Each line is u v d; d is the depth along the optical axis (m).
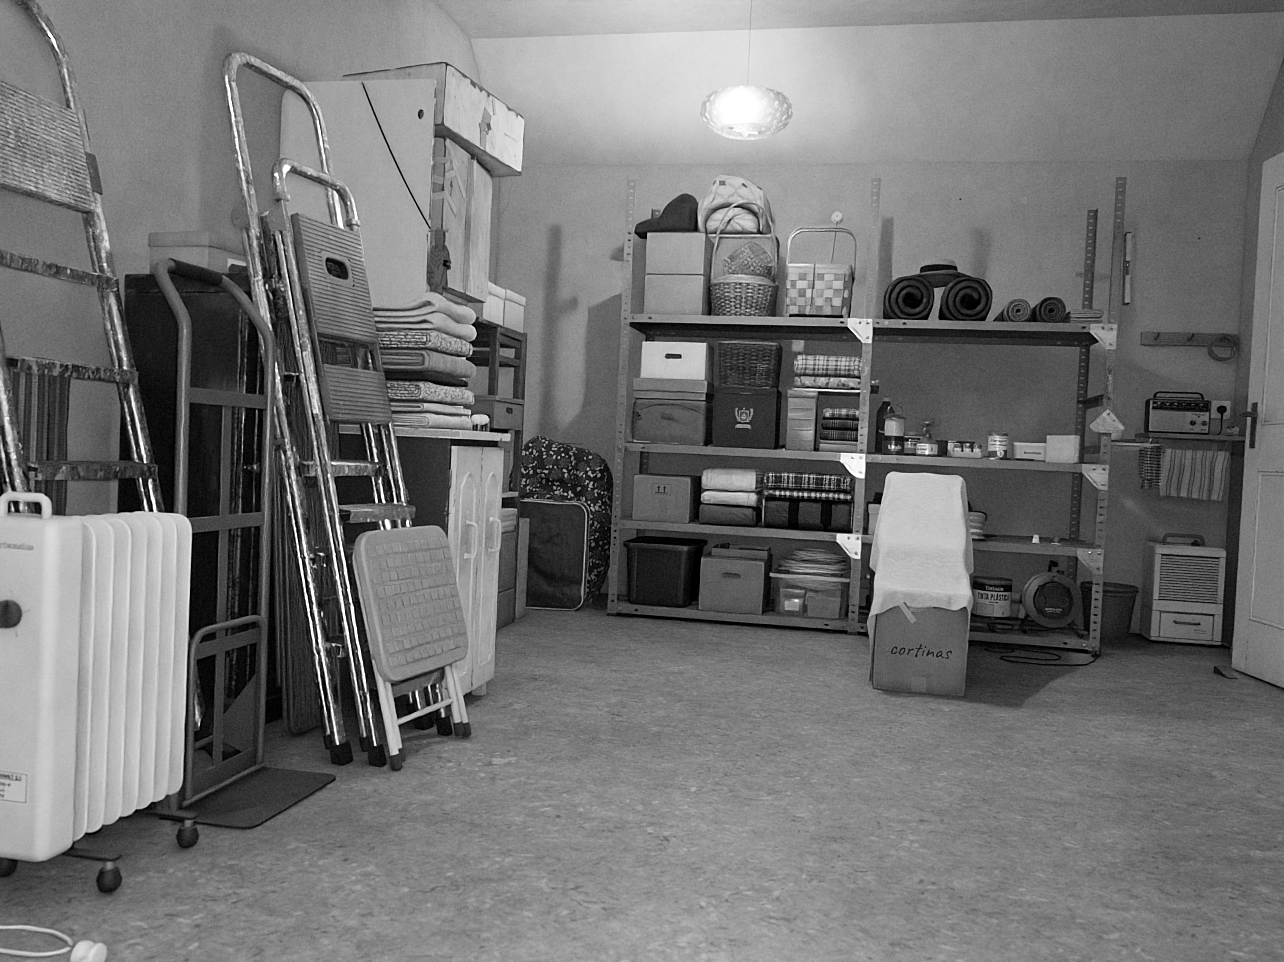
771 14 4.844
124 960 1.553
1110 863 2.123
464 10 4.962
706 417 4.938
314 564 2.567
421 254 3.578
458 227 3.755
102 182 2.853
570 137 5.626
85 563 1.749
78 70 2.748
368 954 1.605
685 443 4.931
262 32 3.546
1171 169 5.149
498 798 2.339
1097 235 5.221
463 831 2.131
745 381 4.876
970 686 3.766
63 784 1.704
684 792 2.441
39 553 1.660
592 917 1.768
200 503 2.706
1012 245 5.301
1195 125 5.001
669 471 5.669
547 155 5.733
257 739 2.408
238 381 2.664
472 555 3.005
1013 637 4.615
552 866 1.975
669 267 4.919
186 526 1.993
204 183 3.284
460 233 3.775
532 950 1.643
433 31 4.876
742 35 5.056
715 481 4.920
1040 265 5.276
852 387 4.796
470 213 3.851
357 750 2.648
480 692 3.283
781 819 2.290
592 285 5.738
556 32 5.173
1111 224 5.207
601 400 5.738
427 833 2.111
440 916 1.745
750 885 1.930
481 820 2.198
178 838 1.965
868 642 4.581
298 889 1.823
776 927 1.763
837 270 4.774
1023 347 5.298
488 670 3.253
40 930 1.625
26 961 1.537
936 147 5.310
